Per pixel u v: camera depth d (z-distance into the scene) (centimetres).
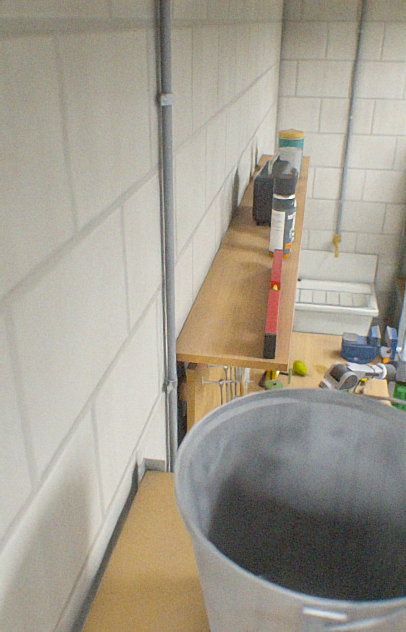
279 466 70.5
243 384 178.7
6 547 50.7
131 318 82.5
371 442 66.8
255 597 47.1
